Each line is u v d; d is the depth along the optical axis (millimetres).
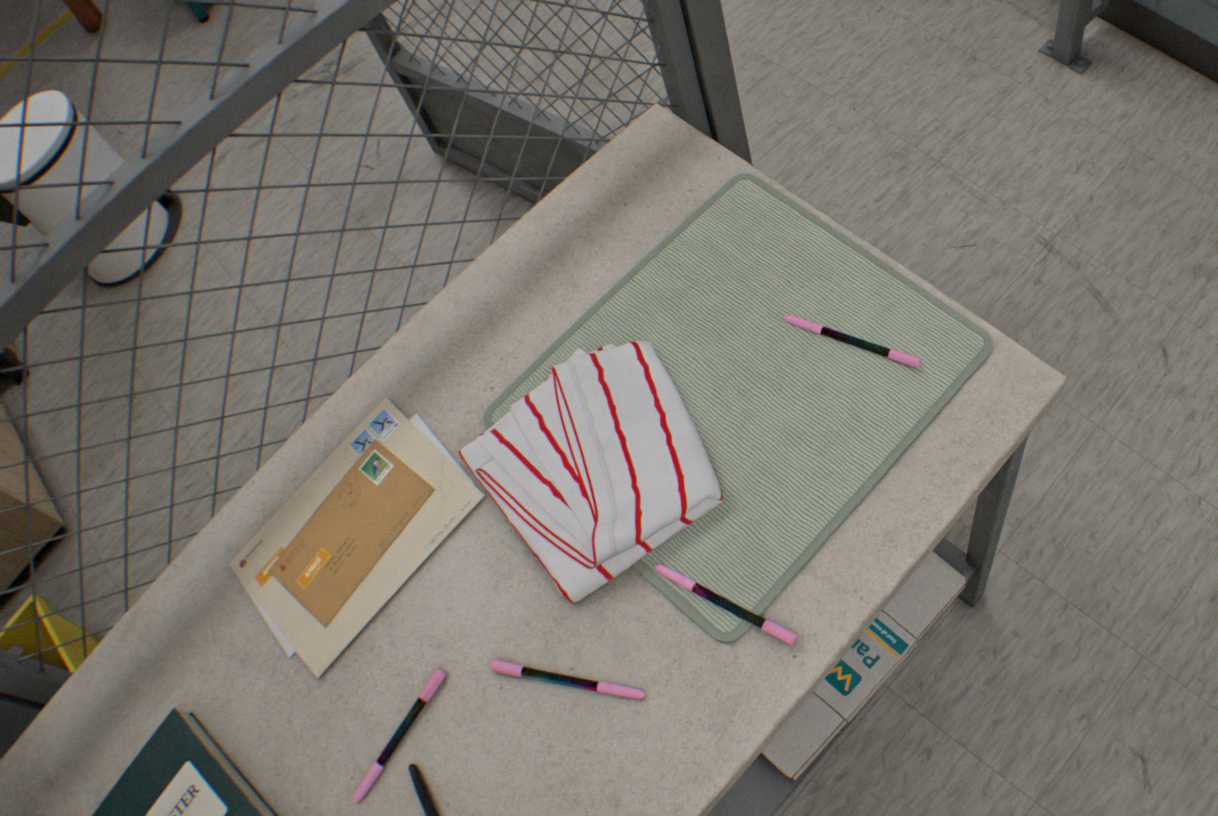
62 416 1762
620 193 1003
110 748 719
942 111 2131
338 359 1835
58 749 713
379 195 2027
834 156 2069
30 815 681
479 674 774
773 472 859
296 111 2155
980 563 1400
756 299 940
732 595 808
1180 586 1650
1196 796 1487
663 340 918
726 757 750
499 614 798
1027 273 1937
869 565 826
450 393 894
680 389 895
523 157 1867
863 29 2250
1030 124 2117
